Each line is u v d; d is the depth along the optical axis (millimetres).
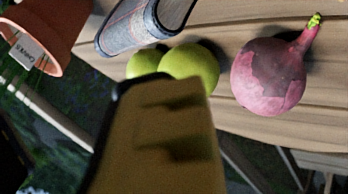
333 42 226
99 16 381
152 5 169
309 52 254
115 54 236
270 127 423
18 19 274
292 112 357
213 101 441
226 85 382
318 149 406
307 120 355
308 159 1576
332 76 263
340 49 228
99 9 365
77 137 825
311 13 214
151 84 55
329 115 320
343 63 240
